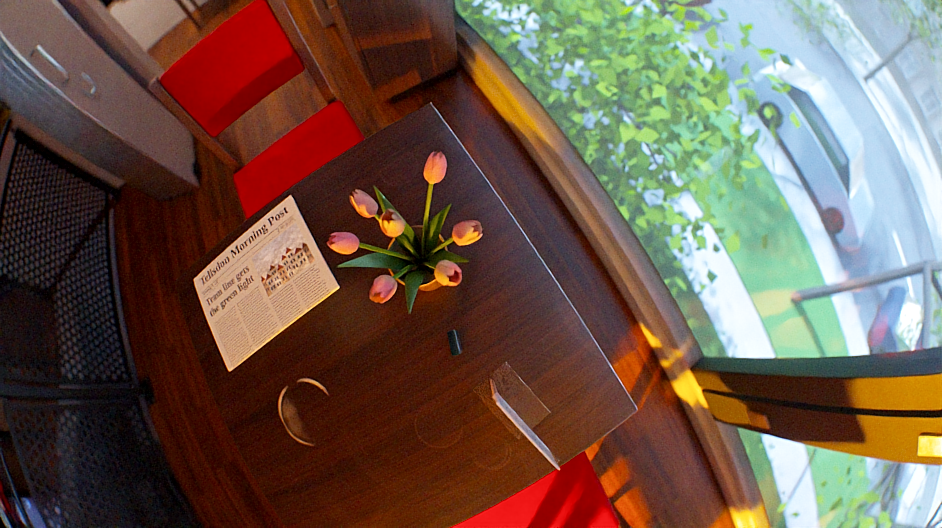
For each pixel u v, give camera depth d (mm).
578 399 522
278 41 695
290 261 568
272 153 915
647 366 1233
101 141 783
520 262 573
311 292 555
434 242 461
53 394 526
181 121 664
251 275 562
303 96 1525
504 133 1454
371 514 475
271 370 531
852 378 389
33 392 407
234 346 532
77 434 578
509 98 1379
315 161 901
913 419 205
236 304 549
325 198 601
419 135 627
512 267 571
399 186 604
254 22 607
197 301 557
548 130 1301
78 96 551
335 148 910
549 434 510
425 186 603
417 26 1118
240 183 897
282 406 517
